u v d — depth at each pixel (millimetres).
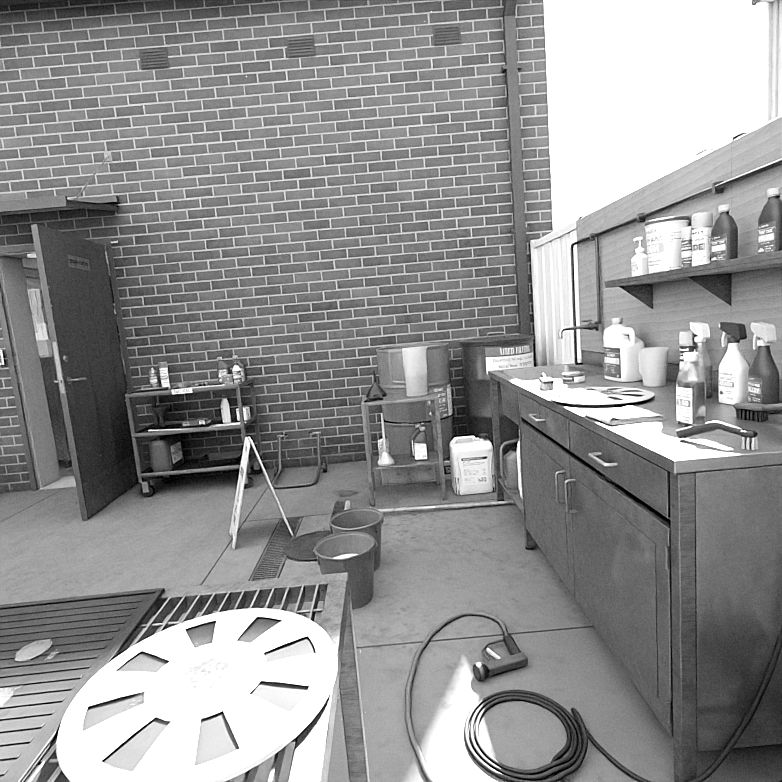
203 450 4690
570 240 3606
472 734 1553
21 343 4670
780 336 1636
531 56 4298
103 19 4200
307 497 3866
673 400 1881
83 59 4237
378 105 4327
